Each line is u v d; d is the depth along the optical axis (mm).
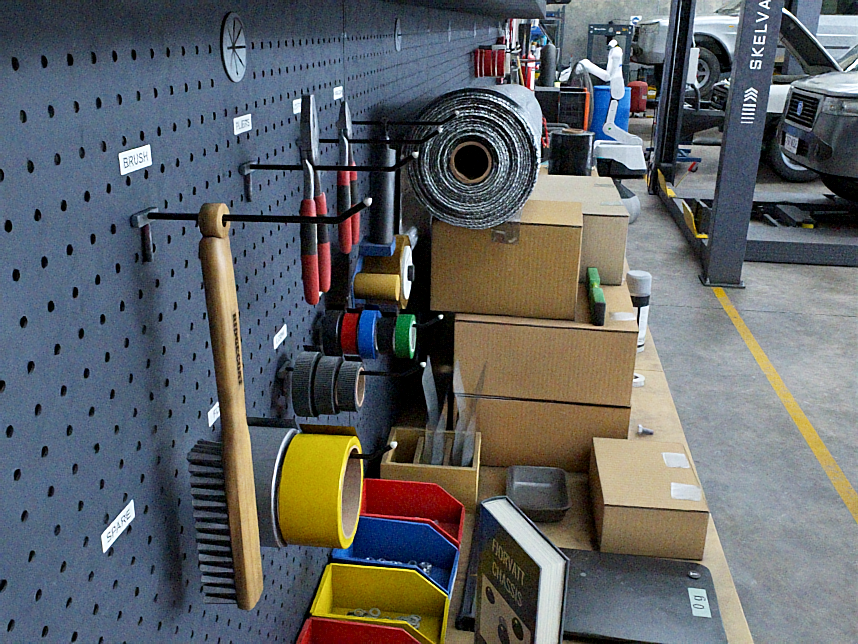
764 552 2873
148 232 544
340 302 1130
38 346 438
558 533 1348
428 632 1118
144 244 550
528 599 931
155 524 594
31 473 439
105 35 484
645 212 8067
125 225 523
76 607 493
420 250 1900
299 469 675
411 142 873
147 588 588
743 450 3564
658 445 1447
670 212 7949
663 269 6190
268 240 806
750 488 3271
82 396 485
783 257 6382
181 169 599
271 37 777
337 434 729
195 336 644
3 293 406
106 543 524
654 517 1267
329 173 1026
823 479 3346
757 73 5334
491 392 1494
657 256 6536
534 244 1420
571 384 1465
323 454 683
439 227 1438
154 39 545
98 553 515
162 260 578
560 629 945
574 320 1456
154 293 569
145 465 572
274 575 901
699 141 12653
